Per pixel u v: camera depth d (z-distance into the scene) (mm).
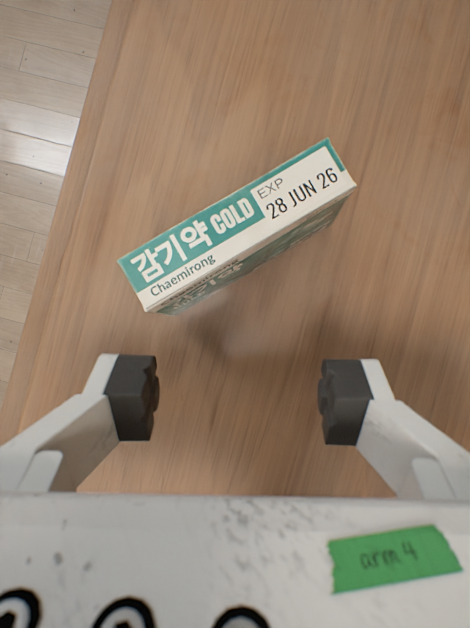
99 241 227
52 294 253
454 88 217
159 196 225
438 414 216
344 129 220
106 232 227
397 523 62
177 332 224
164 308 179
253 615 52
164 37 226
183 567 56
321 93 221
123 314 226
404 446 89
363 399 96
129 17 228
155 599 53
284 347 221
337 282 220
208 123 224
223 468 222
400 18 219
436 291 217
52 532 60
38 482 75
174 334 224
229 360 222
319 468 219
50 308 229
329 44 221
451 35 218
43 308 253
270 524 62
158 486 224
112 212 227
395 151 219
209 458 222
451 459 81
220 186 223
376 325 218
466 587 55
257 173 222
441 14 218
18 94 986
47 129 982
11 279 983
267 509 64
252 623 51
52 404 227
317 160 159
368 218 219
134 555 58
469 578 56
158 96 226
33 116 984
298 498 67
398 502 66
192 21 225
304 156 159
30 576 55
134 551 58
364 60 220
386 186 219
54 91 982
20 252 983
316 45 221
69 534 60
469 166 217
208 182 224
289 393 220
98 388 97
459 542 60
